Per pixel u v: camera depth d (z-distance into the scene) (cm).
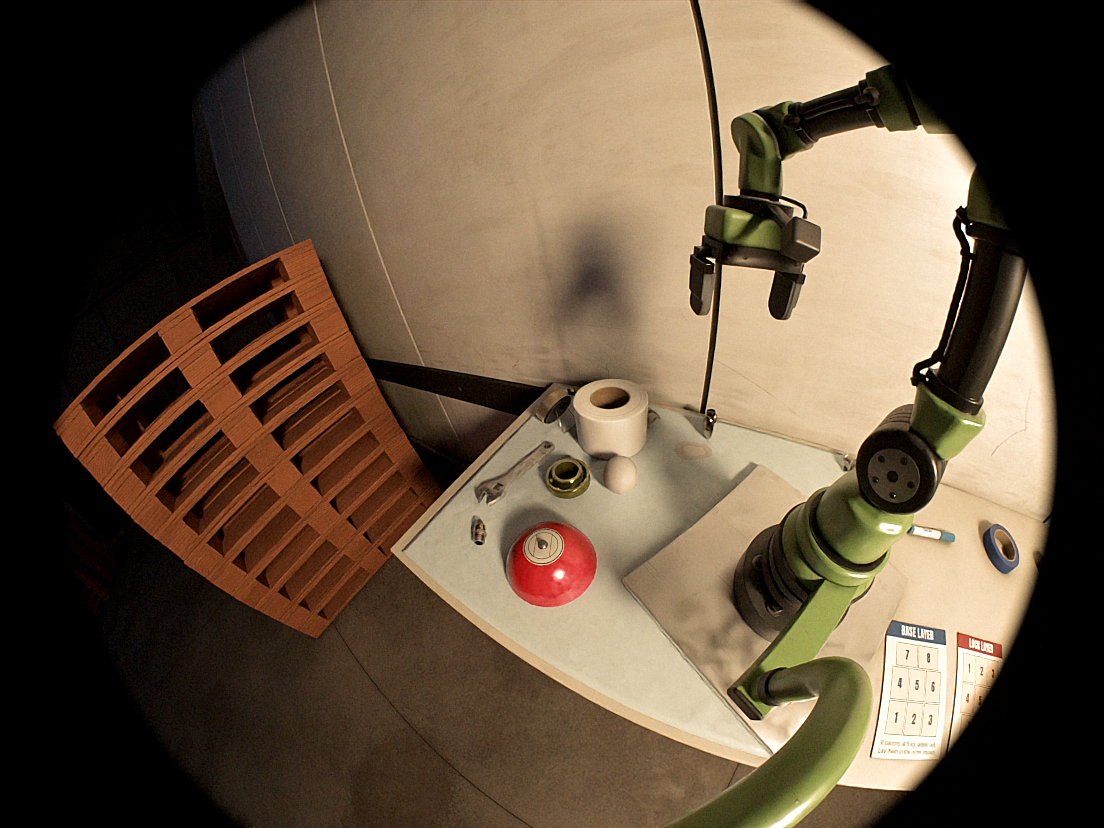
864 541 17.0
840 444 50.1
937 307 22.7
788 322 44.2
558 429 71.3
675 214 43.7
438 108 45.3
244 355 72.5
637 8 17.0
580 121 38.4
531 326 81.6
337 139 62.2
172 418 52.5
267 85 45.5
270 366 107.6
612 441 57.0
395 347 135.1
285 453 94.7
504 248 68.2
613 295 62.4
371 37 29.5
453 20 25.3
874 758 10.9
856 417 44.6
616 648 34.3
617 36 22.7
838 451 49.0
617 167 42.4
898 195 18.1
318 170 77.2
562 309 72.3
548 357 86.0
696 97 26.6
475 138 49.0
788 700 11.6
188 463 83.1
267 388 83.0
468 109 43.6
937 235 16.7
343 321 103.0
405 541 53.4
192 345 54.1
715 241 22.3
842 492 19.4
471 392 116.4
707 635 31.5
